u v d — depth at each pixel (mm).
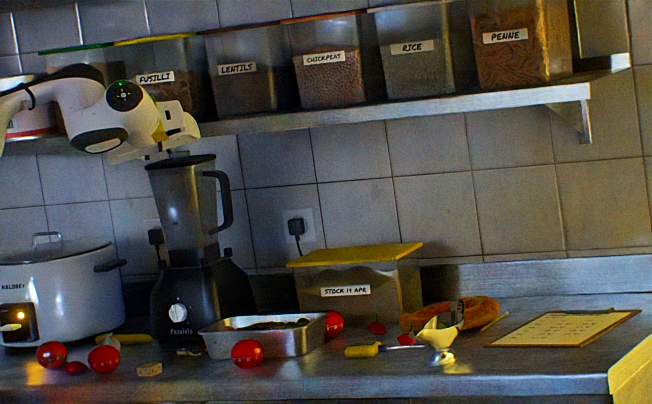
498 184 3936
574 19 3774
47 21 4406
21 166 4523
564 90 3510
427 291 4043
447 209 4004
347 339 3742
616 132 3792
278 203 4201
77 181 4453
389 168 4051
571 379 3183
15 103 3385
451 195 3993
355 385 3387
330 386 3413
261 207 4224
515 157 3906
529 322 3638
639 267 3804
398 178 4045
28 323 4062
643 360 3343
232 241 4278
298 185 4167
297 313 3773
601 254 3857
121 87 3356
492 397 3277
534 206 3907
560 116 3681
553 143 3861
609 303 3741
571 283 3880
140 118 3375
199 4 4200
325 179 4132
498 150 3922
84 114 3376
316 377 3429
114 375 3713
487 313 3632
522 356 3354
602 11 3758
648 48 3728
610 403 3174
